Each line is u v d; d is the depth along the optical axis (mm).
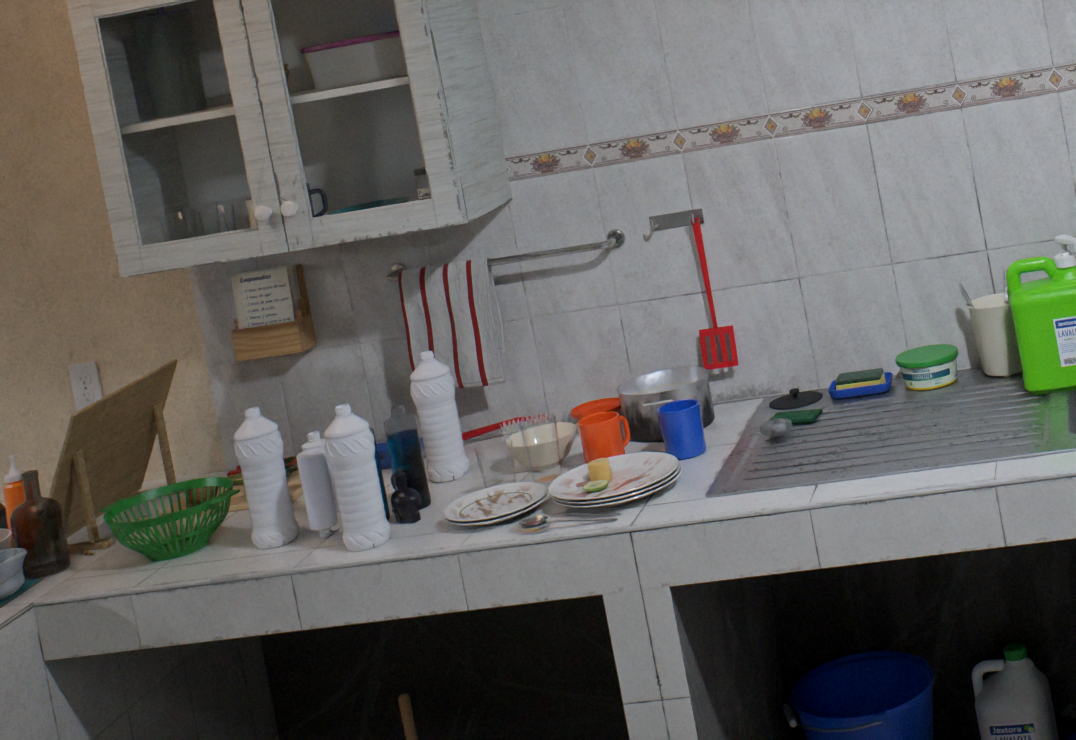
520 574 2947
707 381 3483
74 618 3091
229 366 3807
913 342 3553
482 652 3749
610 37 3621
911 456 3005
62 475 3354
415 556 2974
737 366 3618
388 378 3747
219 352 3809
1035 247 3501
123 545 3210
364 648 3794
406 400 3744
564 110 3647
